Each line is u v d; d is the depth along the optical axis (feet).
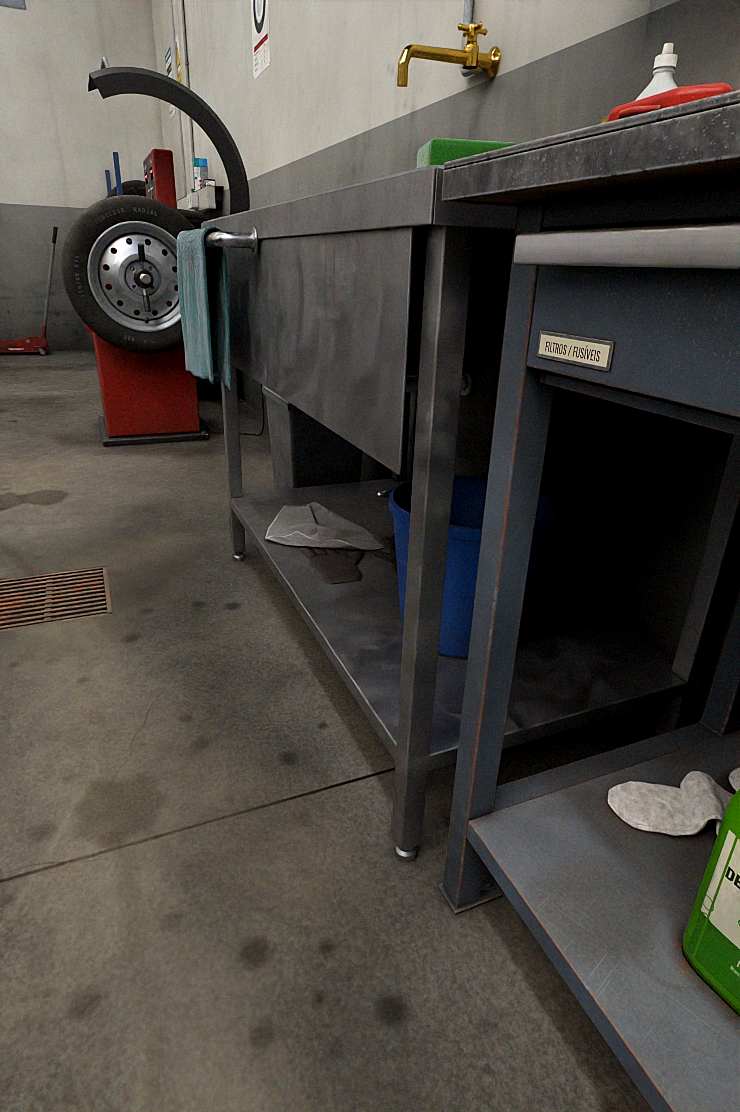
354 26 6.525
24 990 2.560
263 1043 2.412
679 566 3.694
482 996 2.594
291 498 6.046
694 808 2.674
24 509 7.379
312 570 4.641
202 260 3.929
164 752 3.819
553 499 4.648
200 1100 2.243
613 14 3.597
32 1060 2.339
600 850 2.571
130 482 8.384
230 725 4.059
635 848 2.586
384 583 4.487
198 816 3.388
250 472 8.945
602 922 2.286
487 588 2.300
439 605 2.593
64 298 19.221
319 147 7.813
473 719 2.527
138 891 2.976
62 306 19.281
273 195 9.746
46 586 5.697
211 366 4.163
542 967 2.710
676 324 1.424
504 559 2.209
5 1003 2.514
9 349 18.415
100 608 5.376
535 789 2.881
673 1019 1.995
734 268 1.183
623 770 2.990
